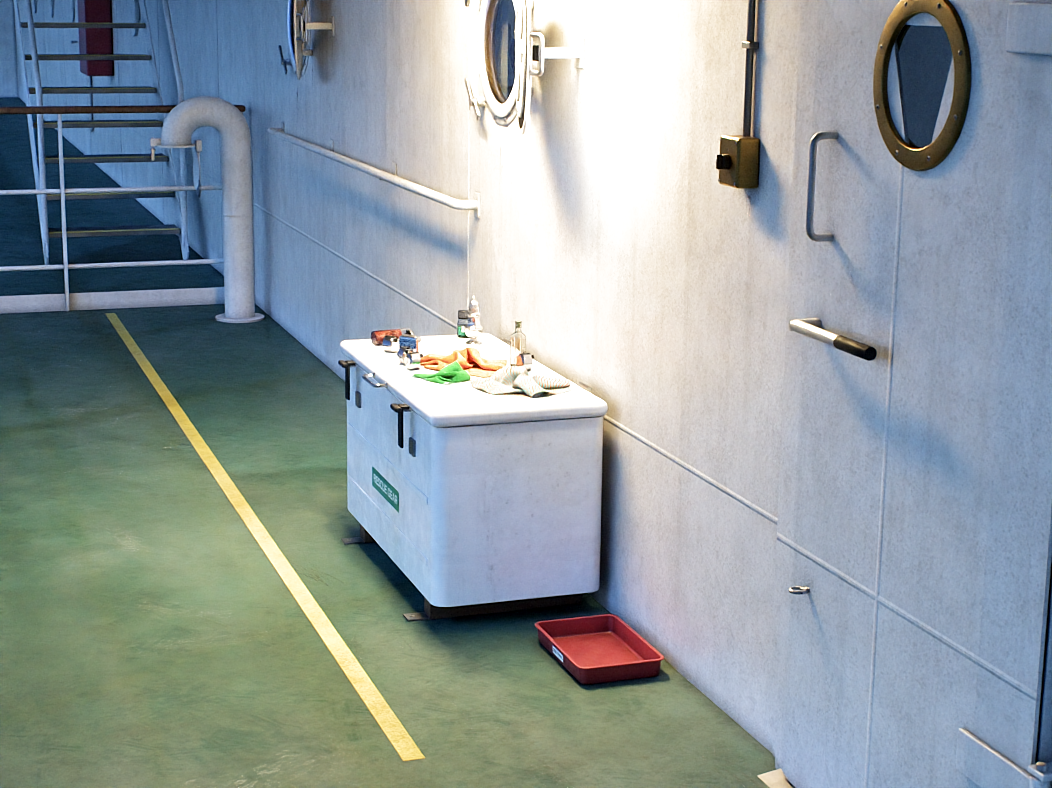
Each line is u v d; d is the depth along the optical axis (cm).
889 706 347.2
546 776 394.3
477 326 552.6
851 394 353.9
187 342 863.4
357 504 553.7
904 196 330.9
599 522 489.9
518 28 516.1
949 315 319.1
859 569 355.0
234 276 914.2
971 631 318.5
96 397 747.0
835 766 369.4
